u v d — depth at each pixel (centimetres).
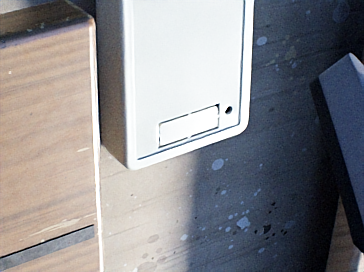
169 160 28.6
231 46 25.9
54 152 20.9
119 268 29.5
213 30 25.2
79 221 22.4
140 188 28.4
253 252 33.4
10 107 19.6
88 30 19.9
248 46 26.2
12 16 19.8
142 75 24.5
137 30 23.7
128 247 29.3
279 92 30.2
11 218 21.0
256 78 29.3
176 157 28.7
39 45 19.3
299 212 33.9
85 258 23.1
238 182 31.0
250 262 33.5
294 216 33.8
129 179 28.0
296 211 33.8
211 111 26.7
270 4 28.1
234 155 30.3
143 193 28.6
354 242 8.4
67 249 22.5
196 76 25.7
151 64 24.5
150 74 24.6
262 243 33.4
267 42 28.8
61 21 19.6
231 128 27.4
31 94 19.8
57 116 20.5
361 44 31.6
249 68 26.7
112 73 24.5
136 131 25.3
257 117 30.1
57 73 20.0
